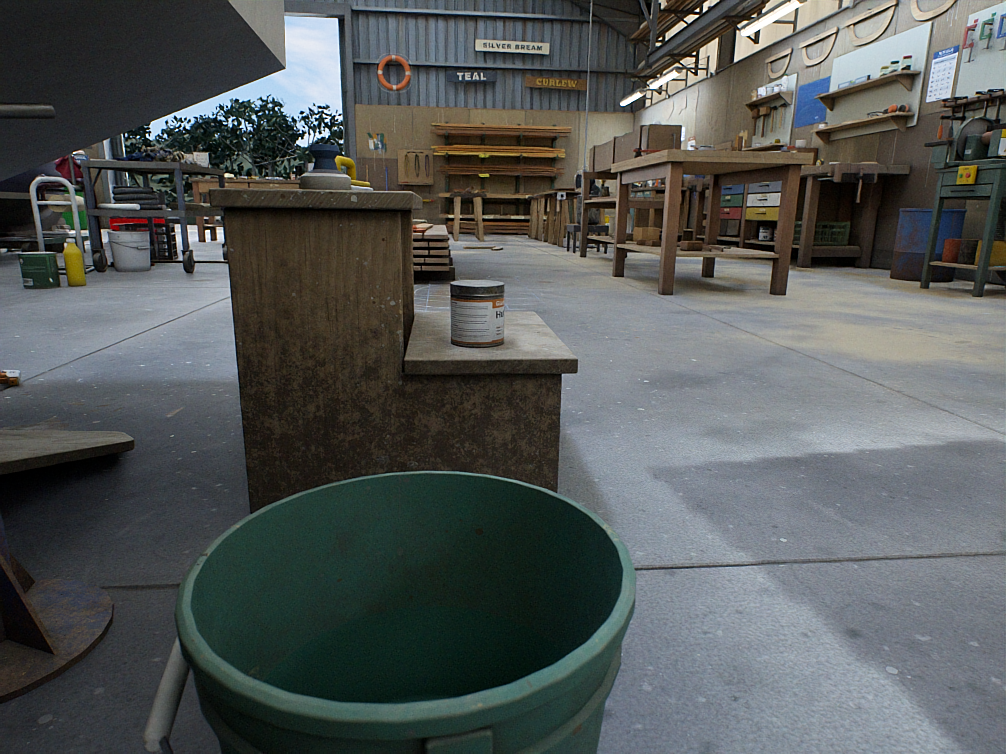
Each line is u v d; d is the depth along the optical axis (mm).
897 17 5562
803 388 1773
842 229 5912
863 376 1916
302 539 481
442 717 273
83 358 1996
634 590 366
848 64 6201
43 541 909
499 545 518
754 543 933
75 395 1607
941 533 970
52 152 1508
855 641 721
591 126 13063
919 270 4738
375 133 12703
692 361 2078
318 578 494
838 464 1234
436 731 274
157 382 1737
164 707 352
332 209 898
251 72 1497
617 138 5793
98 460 1200
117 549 891
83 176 4362
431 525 527
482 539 523
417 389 970
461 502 523
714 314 3059
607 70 12907
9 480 1108
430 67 12719
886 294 3949
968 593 816
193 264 4615
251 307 918
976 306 3472
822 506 1055
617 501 1062
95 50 1055
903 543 939
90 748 564
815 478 1167
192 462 1197
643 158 3932
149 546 900
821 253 5865
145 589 803
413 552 529
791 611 774
